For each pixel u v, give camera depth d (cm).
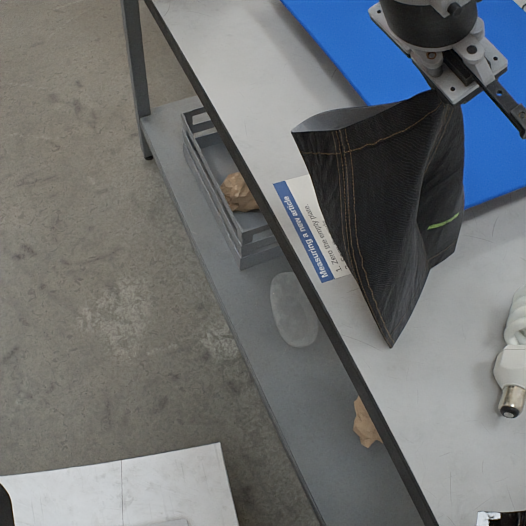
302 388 122.1
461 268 61.4
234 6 85.5
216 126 74.0
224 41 80.4
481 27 28.1
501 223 65.0
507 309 58.9
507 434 51.4
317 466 113.2
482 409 52.9
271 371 123.9
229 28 82.2
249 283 135.1
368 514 107.9
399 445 51.0
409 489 50.7
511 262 62.1
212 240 141.0
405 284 51.4
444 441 51.2
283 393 121.4
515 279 60.9
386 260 47.1
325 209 49.8
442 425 52.0
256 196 67.6
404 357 55.7
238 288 134.3
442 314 58.3
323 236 62.8
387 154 42.6
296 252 61.6
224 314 133.4
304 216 64.1
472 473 49.4
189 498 83.7
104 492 83.4
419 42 28.4
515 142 64.5
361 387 55.0
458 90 30.3
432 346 56.4
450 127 42.7
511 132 65.4
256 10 85.1
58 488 83.2
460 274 61.0
